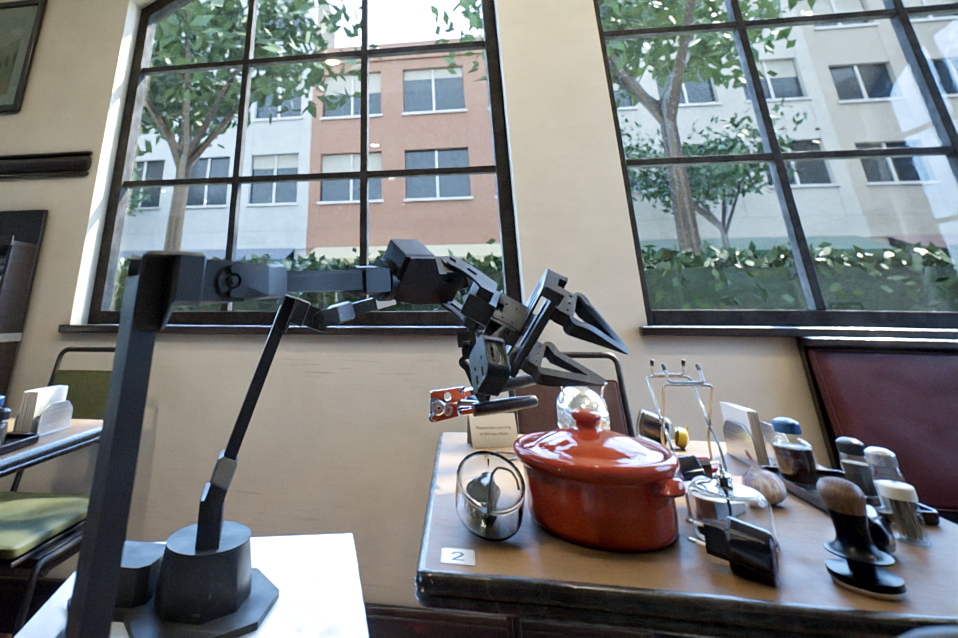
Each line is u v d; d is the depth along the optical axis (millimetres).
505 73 2135
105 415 406
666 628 526
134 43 2616
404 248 581
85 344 2038
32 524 1369
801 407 1606
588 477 642
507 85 2116
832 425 1532
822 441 1571
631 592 543
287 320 880
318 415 1817
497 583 561
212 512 749
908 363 1546
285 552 915
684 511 757
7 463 1034
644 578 567
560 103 2054
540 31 2172
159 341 1995
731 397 1642
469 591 560
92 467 1881
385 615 1587
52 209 2265
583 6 2179
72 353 2035
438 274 604
